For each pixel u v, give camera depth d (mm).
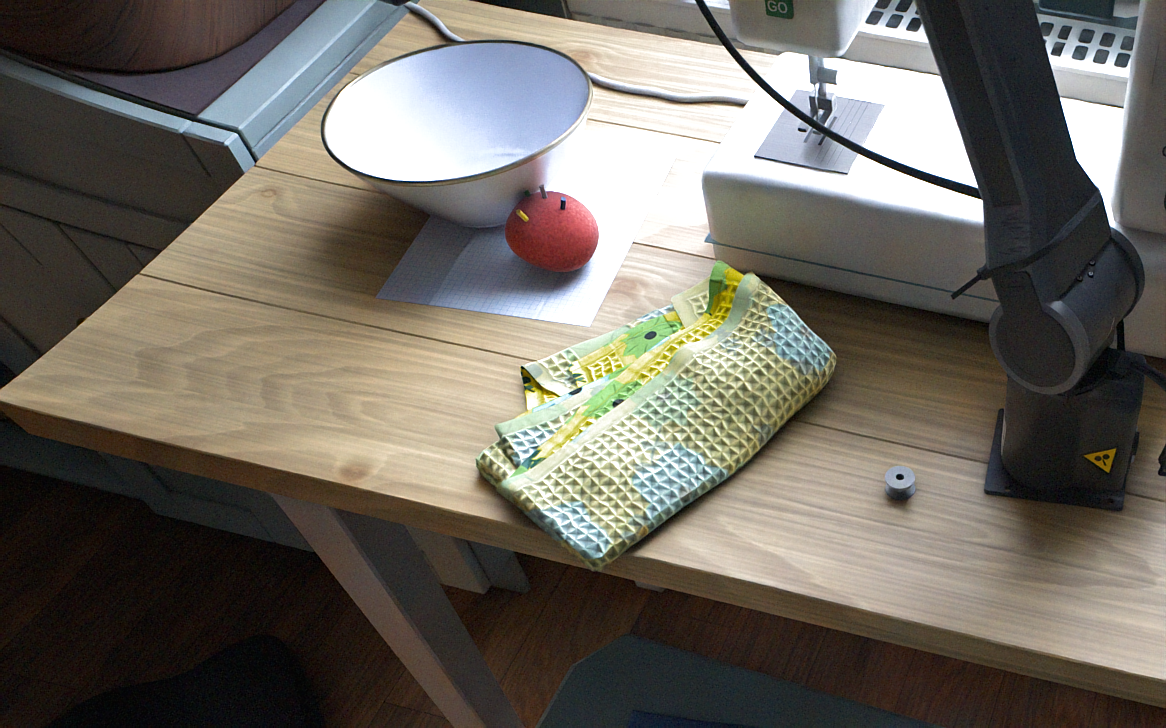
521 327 803
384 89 855
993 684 1535
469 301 816
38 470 1578
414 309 811
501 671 1525
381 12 1071
